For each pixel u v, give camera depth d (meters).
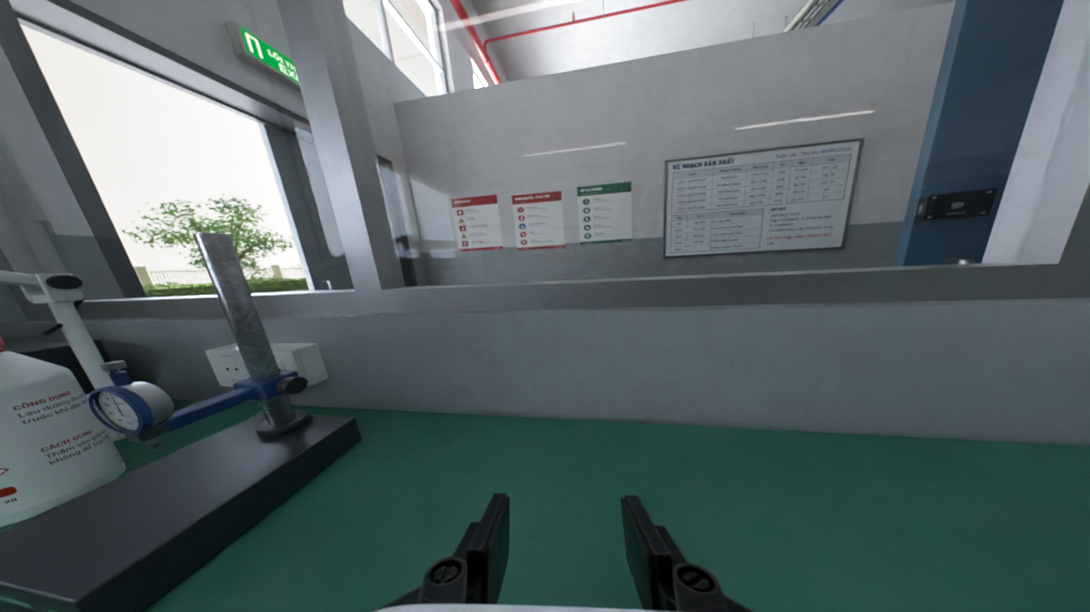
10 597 0.176
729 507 0.241
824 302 0.341
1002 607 0.166
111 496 0.241
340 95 0.386
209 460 0.283
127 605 0.179
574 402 0.406
